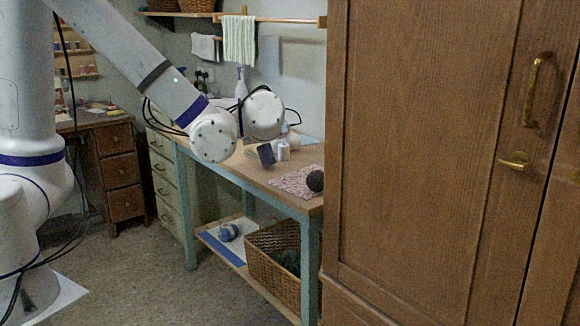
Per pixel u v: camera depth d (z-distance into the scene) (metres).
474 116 0.696
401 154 0.837
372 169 0.910
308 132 1.872
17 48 0.893
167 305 1.994
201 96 0.884
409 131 0.808
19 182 0.902
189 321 1.891
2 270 0.859
